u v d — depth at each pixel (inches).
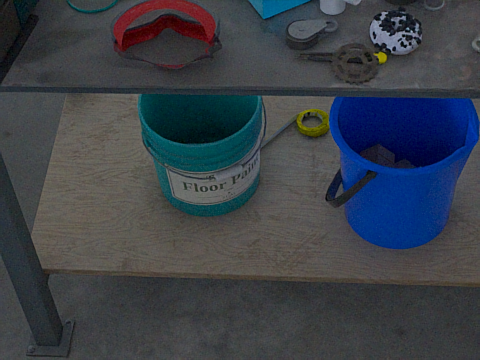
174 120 90.10
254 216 87.75
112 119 95.56
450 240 85.00
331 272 83.83
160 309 92.94
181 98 88.97
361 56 62.90
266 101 95.73
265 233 86.60
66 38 66.33
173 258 85.64
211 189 85.00
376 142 87.72
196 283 94.39
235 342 90.40
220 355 89.71
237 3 67.34
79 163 92.56
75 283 95.22
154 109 87.12
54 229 88.23
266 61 63.95
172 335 91.22
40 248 87.11
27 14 66.06
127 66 64.44
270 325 91.22
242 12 66.79
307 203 88.24
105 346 90.97
